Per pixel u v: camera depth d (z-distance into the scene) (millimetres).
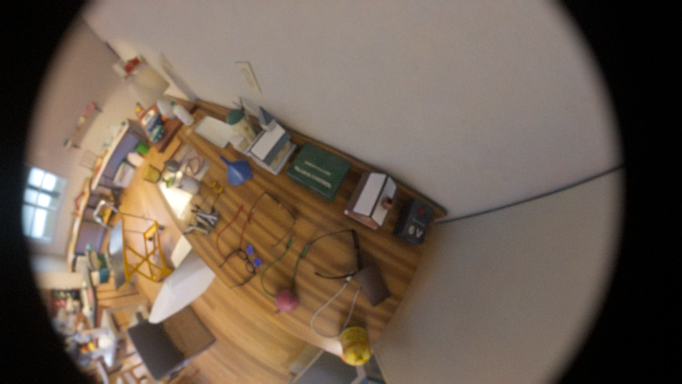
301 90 319
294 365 845
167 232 1281
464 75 114
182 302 466
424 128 236
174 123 702
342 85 255
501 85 86
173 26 179
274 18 158
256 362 836
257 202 498
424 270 433
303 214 482
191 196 514
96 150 861
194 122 673
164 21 155
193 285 527
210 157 573
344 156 466
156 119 655
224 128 622
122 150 1422
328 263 430
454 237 369
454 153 232
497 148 152
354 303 384
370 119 300
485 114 132
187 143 619
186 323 779
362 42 158
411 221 389
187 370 649
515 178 154
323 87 282
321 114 369
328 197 445
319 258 436
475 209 306
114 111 980
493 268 181
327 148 477
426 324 266
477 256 243
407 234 378
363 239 451
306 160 460
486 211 278
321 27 157
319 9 129
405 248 433
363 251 438
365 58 181
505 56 58
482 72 94
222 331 940
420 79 163
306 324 363
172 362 360
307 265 430
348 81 240
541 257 83
